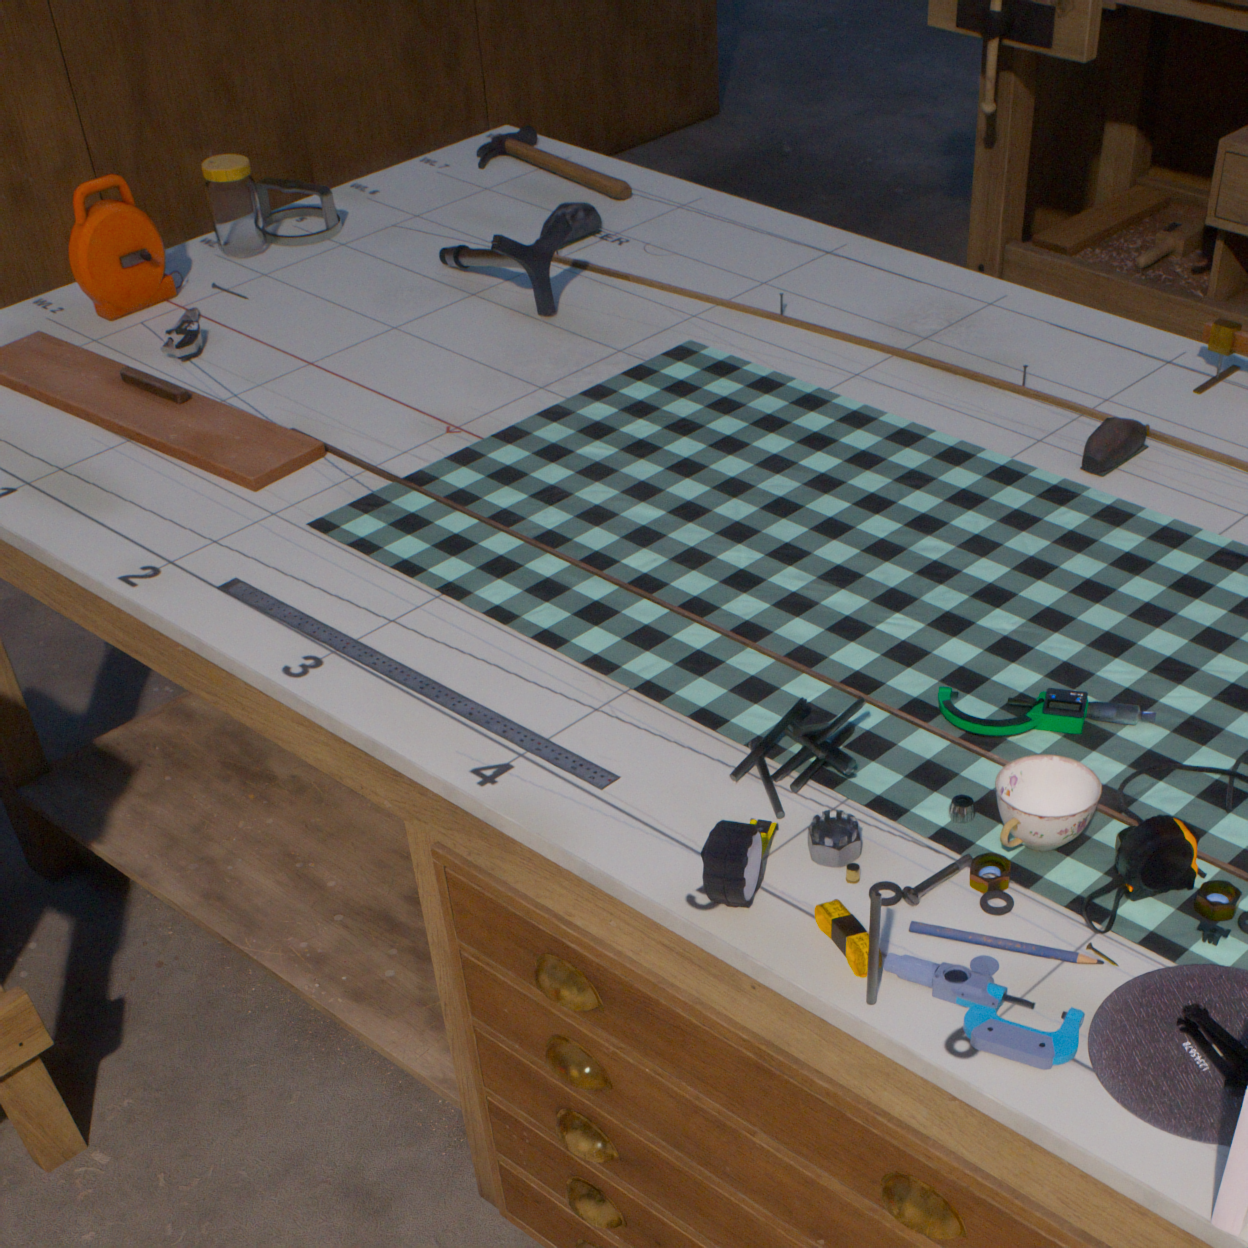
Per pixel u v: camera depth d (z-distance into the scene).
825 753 1.671
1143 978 1.515
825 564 1.995
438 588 1.975
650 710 1.811
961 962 1.540
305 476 2.167
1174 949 1.542
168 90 4.104
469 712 1.812
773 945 1.560
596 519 2.074
